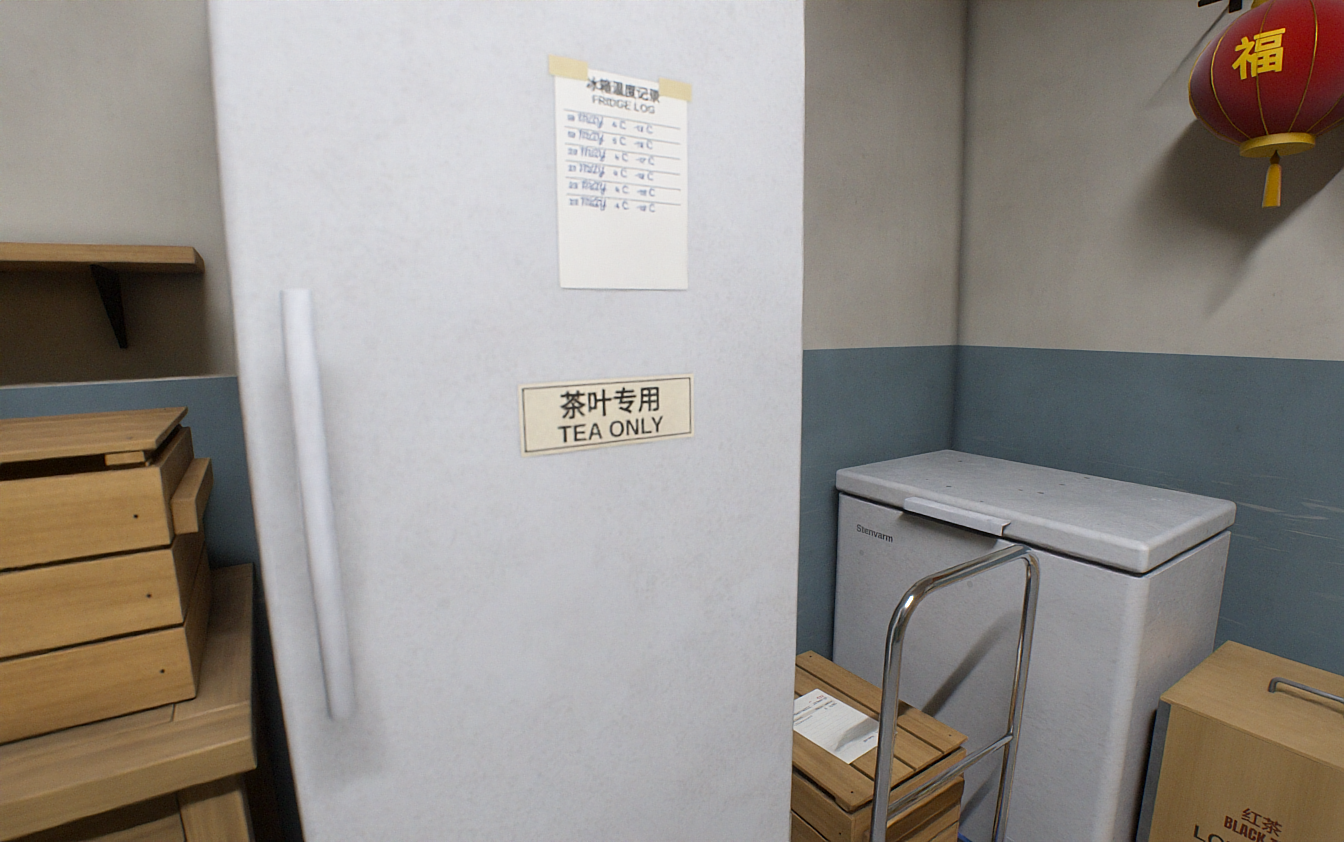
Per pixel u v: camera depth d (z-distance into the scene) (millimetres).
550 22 597
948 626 1450
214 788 591
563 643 693
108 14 854
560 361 650
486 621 642
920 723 1287
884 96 1701
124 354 919
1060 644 1234
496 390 619
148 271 897
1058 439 1764
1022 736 1316
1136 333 1571
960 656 1429
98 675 594
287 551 536
